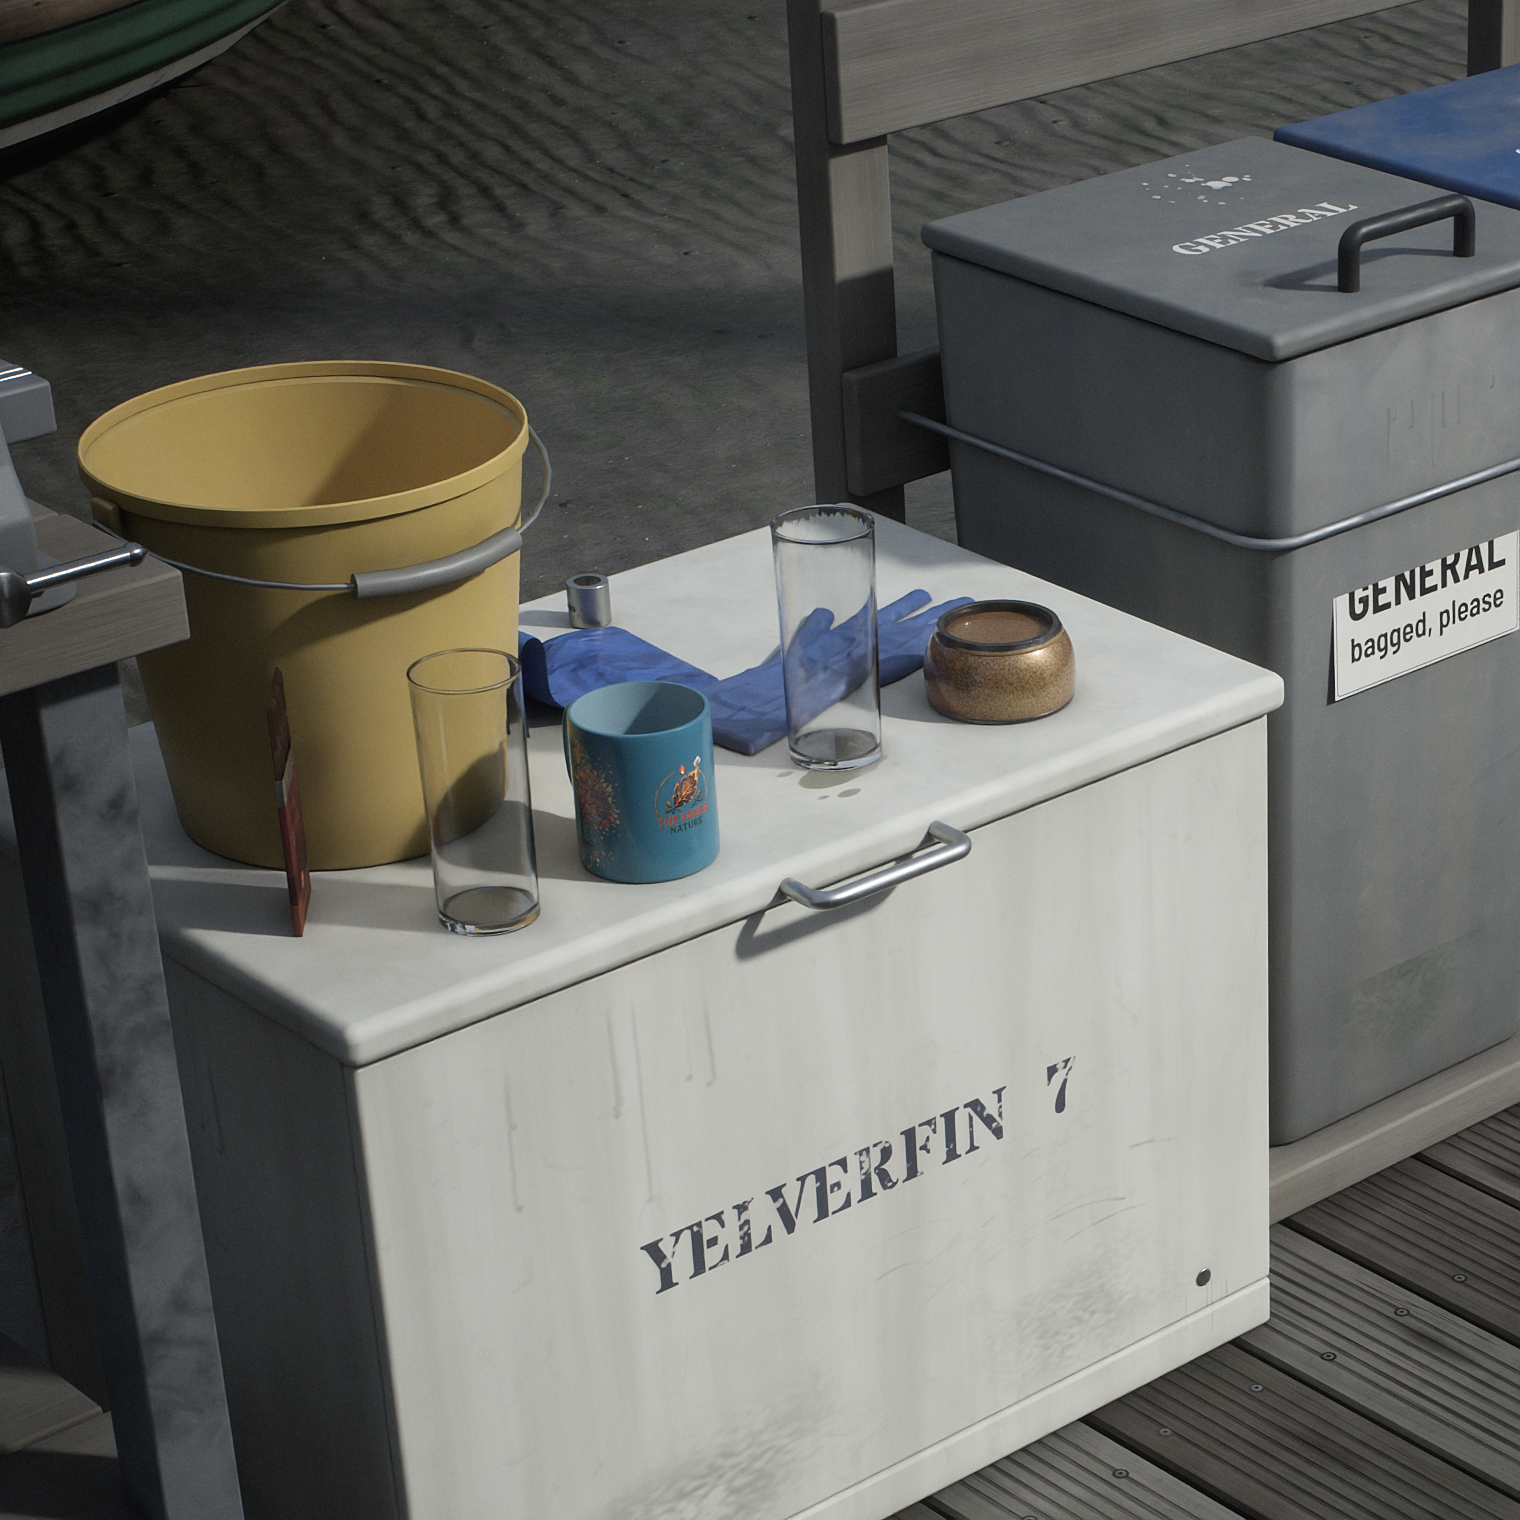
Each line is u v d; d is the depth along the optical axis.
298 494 2.664
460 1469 2.554
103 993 2.232
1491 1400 2.985
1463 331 3.015
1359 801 3.133
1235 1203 3.001
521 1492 2.597
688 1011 2.558
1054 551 3.136
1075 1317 2.918
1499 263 3.014
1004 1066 2.777
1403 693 3.122
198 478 2.625
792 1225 2.685
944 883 2.678
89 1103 2.264
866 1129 2.705
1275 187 3.186
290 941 2.466
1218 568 3.001
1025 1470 2.907
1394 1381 3.008
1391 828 3.172
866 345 3.183
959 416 3.160
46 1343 2.866
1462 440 3.060
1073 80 3.216
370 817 2.535
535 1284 2.546
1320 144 3.301
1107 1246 2.916
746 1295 2.679
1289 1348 3.048
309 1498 2.634
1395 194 3.169
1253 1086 2.970
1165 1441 2.938
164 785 2.664
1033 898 2.741
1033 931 2.752
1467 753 3.205
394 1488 2.541
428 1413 2.520
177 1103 2.291
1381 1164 3.273
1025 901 2.737
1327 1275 3.139
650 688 2.562
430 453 2.649
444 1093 2.443
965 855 2.608
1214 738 2.814
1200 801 2.825
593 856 2.536
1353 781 3.119
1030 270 3.028
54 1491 2.427
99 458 2.533
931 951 2.691
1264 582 2.980
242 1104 2.510
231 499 2.645
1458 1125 3.328
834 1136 2.686
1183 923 2.856
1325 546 2.996
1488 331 3.035
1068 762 2.706
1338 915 3.166
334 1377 2.546
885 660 2.826
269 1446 2.652
